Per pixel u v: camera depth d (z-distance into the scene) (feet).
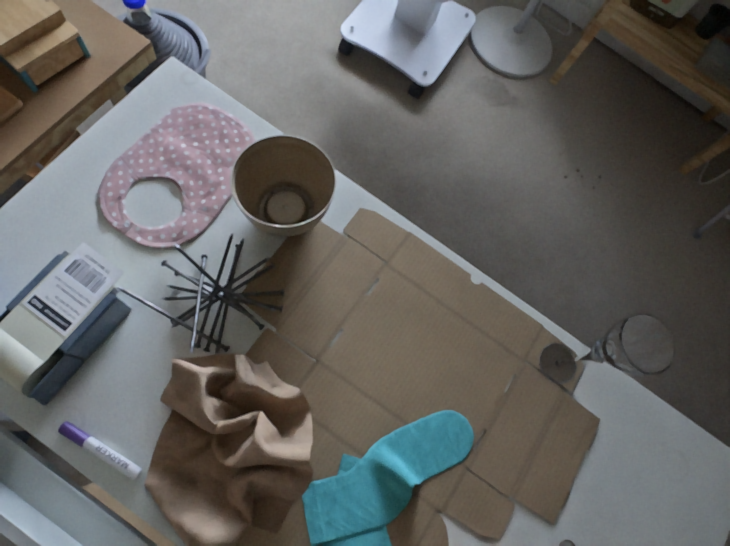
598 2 6.570
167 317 2.305
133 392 2.278
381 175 5.639
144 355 2.336
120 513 3.840
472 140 6.013
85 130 5.183
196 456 2.218
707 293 5.935
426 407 2.485
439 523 2.326
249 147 2.404
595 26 5.567
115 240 2.479
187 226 2.549
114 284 2.412
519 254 5.637
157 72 2.816
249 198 2.565
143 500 2.149
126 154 2.621
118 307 2.235
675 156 6.526
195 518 2.045
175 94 2.793
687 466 2.641
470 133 6.040
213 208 2.607
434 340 2.601
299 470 2.079
